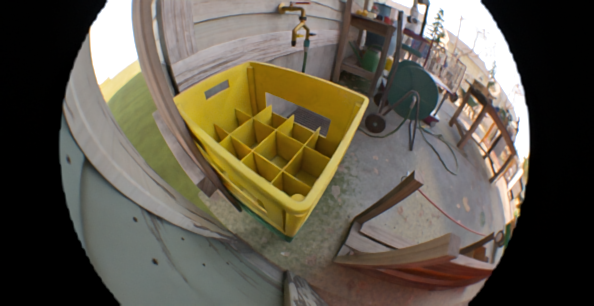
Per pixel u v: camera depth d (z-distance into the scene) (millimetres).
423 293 256
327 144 473
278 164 482
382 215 632
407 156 912
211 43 389
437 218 567
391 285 367
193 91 317
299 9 476
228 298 82
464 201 598
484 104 539
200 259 120
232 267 178
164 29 204
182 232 144
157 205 107
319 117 1042
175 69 318
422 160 893
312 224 611
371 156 893
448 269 78
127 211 59
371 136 1006
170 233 115
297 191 364
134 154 113
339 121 390
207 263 124
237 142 398
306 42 633
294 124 505
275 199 153
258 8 438
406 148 967
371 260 246
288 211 156
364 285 396
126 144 98
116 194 55
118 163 60
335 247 538
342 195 712
